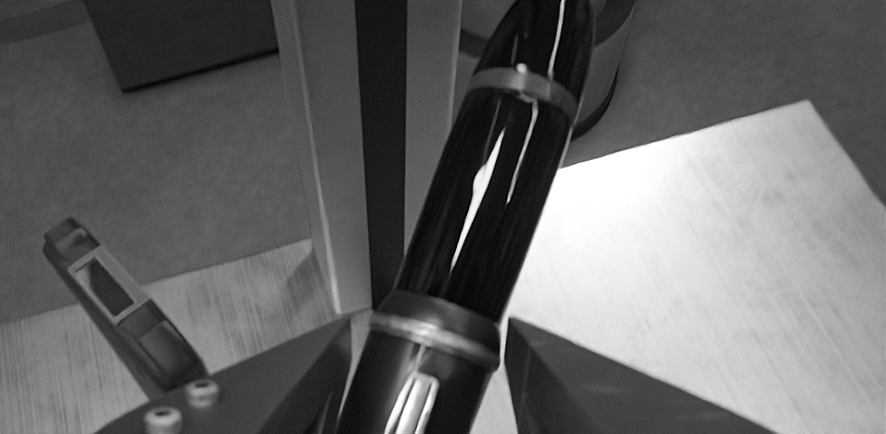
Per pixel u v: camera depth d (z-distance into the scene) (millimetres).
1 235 1489
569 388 100
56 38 1697
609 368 107
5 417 408
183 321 422
